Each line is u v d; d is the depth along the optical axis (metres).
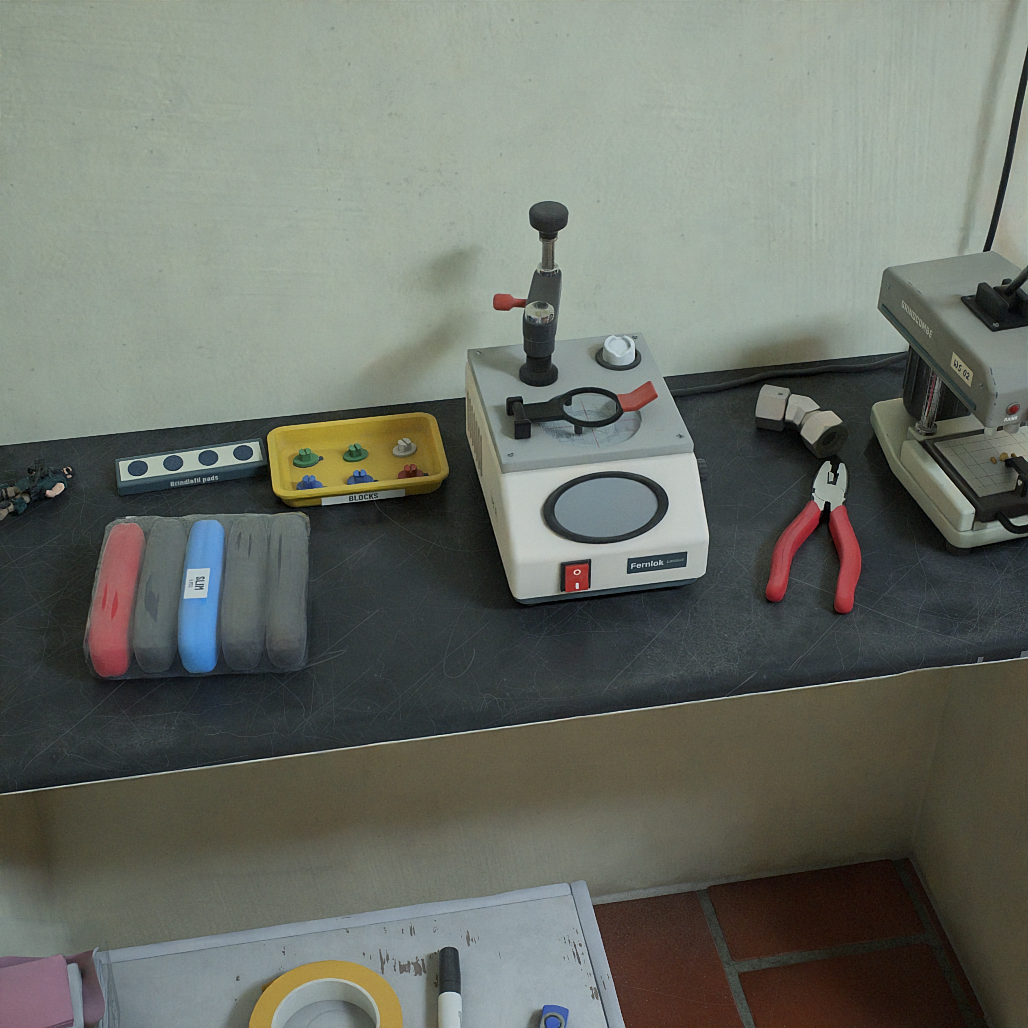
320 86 1.381
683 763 1.992
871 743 2.033
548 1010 1.216
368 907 2.049
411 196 1.459
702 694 1.298
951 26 1.454
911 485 1.451
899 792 2.102
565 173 1.473
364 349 1.548
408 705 1.268
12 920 1.640
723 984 2.019
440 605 1.360
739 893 2.129
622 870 2.096
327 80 1.379
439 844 2.001
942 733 2.028
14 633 1.333
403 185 1.451
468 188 1.464
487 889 2.070
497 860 2.039
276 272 1.481
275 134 1.400
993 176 1.558
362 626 1.339
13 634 1.332
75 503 1.469
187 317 1.492
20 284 1.442
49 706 1.267
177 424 1.561
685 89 1.444
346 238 1.473
